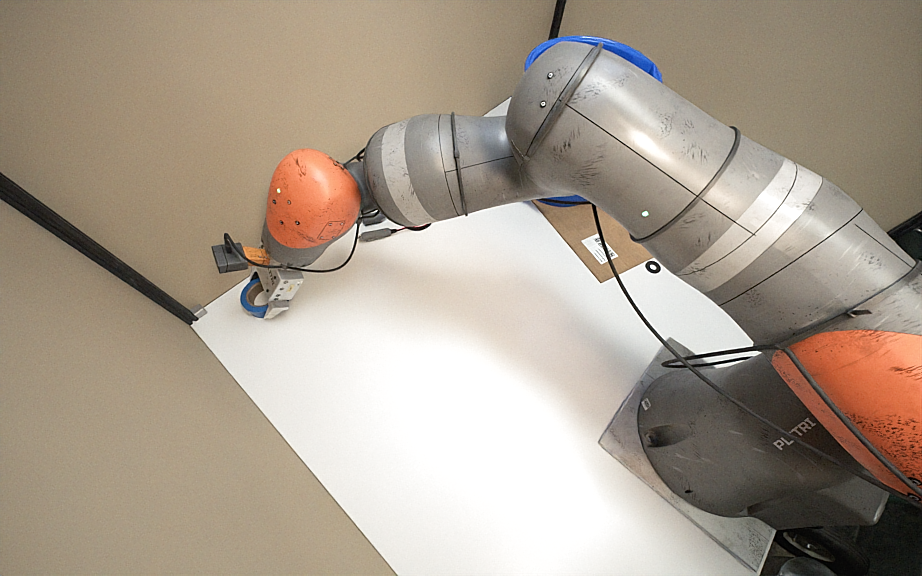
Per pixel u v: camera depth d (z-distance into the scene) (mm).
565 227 852
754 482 470
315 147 697
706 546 551
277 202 511
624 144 296
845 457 403
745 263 308
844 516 456
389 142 429
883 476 288
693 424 522
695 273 345
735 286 324
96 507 181
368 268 784
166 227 579
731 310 348
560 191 405
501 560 535
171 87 476
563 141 311
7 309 251
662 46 912
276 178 496
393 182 433
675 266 357
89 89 420
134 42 425
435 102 873
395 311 734
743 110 885
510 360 690
